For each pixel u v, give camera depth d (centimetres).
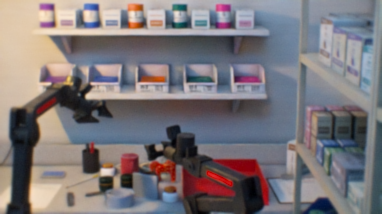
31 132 209.2
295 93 308.0
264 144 308.3
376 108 149.8
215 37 301.3
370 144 154.6
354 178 186.3
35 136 211.6
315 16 301.0
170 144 229.9
